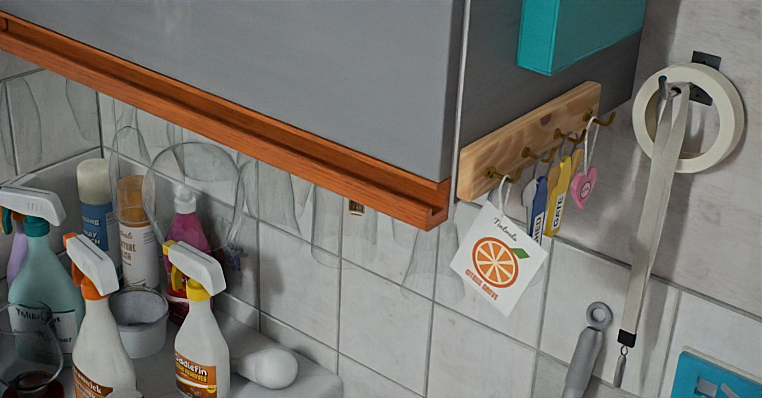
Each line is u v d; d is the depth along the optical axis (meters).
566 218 1.198
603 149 1.136
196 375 1.439
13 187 1.427
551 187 0.927
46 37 1.148
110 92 1.067
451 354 1.380
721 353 1.124
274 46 0.914
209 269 1.368
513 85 0.888
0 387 1.483
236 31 0.938
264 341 1.604
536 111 0.924
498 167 0.881
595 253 1.184
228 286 1.637
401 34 0.821
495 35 0.838
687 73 1.013
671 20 1.037
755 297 1.083
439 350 1.392
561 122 0.946
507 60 0.866
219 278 1.379
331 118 0.901
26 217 1.445
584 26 0.881
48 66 1.121
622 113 1.107
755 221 1.054
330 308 1.502
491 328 1.323
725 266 1.093
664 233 1.125
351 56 0.862
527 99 0.915
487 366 1.347
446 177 0.856
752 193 1.046
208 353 1.421
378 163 0.881
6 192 1.416
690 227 1.103
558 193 0.952
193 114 0.996
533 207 0.910
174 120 1.017
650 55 1.064
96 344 1.330
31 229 1.430
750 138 1.028
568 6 0.848
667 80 1.027
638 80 1.082
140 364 1.542
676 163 1.025
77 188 1.711
